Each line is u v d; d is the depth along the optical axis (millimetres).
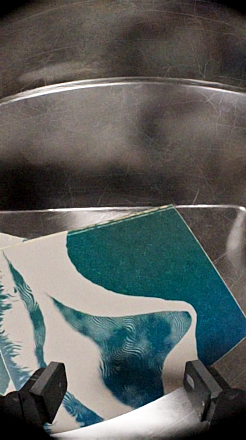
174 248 227
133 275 199
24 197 354
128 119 260
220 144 278
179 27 180
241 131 259
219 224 329
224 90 220
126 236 225
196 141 278
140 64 224
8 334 137
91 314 167
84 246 208
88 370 133
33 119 255
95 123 264
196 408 60
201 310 184
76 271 190
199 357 151
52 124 262
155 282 198
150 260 212
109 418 104
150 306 181
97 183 333
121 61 222
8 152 289
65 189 342
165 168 312
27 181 329
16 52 197
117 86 228
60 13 163
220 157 293
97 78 239
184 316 178
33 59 210
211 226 326
